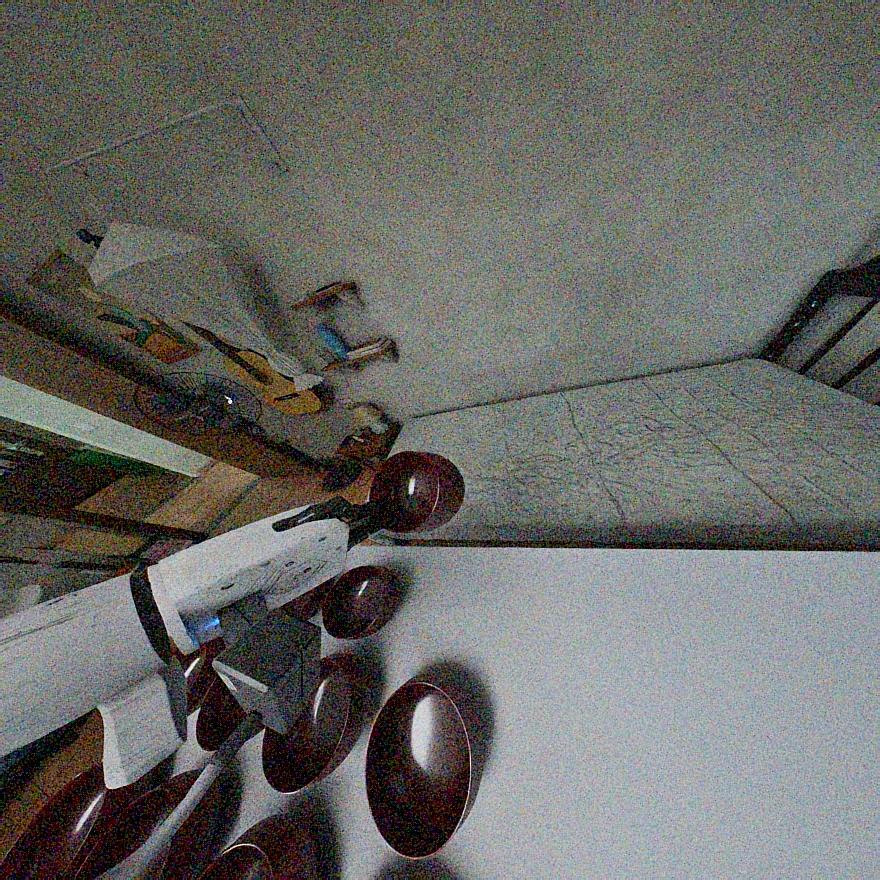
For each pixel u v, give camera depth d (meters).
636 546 0.984
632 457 0.812
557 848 0.197
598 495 0.745
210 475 2.988
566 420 1.069
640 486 0.726
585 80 0.525
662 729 0.225
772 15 0.454
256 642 0.099
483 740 0.252
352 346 1.166
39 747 0.995
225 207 0.752
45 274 0.965
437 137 0.606
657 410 0.946
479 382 1.309
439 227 0.757
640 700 0.241
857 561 0.270
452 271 0.859
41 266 0.937
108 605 0.115
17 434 3.417
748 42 0.478
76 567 1.250
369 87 0.551
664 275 0.825
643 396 1.036
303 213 0.751
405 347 1.149
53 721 0.097
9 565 1.246
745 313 0.911
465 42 0.498
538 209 0.706
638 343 1.047
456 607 0.357
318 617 0.409
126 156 0.672
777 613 0.258
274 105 0.581
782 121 0.551
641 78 0.518
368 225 0.765
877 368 0.751
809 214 0.675
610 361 1.136
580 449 0.913
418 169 0.654
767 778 0.193
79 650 0.102
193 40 0.517
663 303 0.901
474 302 0.947
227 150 0.649
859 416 0.689
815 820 0.176
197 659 0.398
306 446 2.097
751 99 0.530
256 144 0.636
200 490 2.730
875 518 0.520
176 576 0.128
